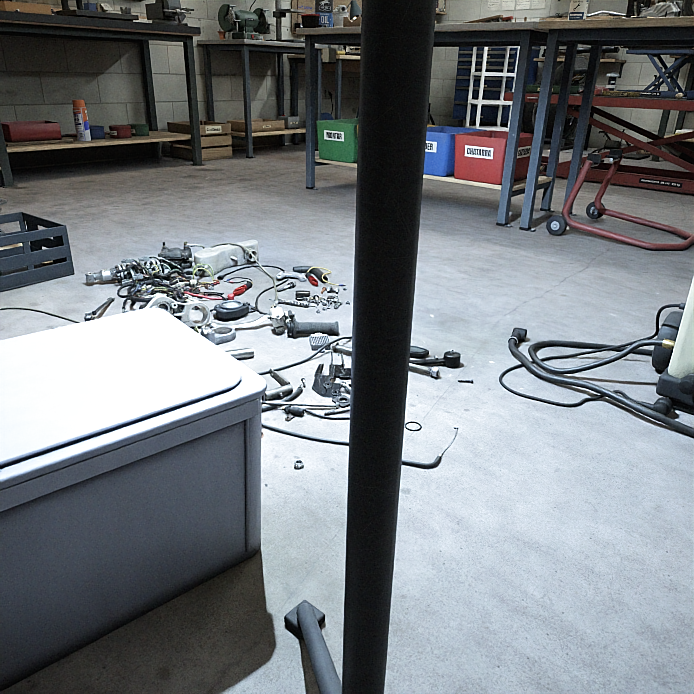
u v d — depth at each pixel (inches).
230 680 27.55
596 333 66.10
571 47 112.35
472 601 32.04
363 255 10.06
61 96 160.29
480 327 66.83
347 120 143.28
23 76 152.05
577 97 155.08
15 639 26.13
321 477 41.47
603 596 32.57
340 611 31.23
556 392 53.50
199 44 186.23
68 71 159.77
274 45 180.74
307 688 27.29
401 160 9.23
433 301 74.08
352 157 132.50
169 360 31.88
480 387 54.00
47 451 24.60
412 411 49.87
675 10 141.63
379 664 14.29
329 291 75.85
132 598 29.65
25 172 153.40
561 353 61.08
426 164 120.16
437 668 28.37
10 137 139.64
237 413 29.32
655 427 48.53
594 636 30.22
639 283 82.68
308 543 35.66
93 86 165.80
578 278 84.04
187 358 32.15
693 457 44.80
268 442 45.20
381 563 12.83
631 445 46.06
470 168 114.02
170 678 27.57
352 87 242.91
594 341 64.08
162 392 28.73
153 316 37.42
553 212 124.57
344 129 130.77
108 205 119.91
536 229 110.34
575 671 28.41
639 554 35.51
